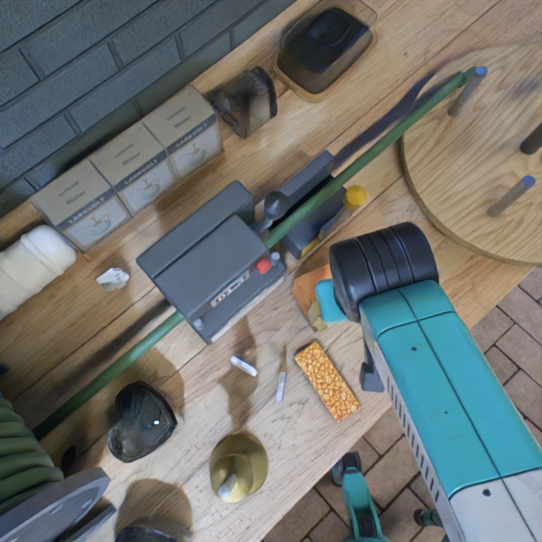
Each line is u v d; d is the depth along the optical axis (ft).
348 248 1.260
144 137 2.315
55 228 2.667
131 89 2.656
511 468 0.901
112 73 2.481
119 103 2.671
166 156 2.361
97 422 2.392
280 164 2.788
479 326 5.211
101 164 2.276
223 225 1.958
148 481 2.322
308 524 4.675
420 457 1.032
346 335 2.519
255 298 2.390
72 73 2.315
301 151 2.812
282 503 2.300
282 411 2.412
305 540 4.643
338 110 2.887
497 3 3.091
